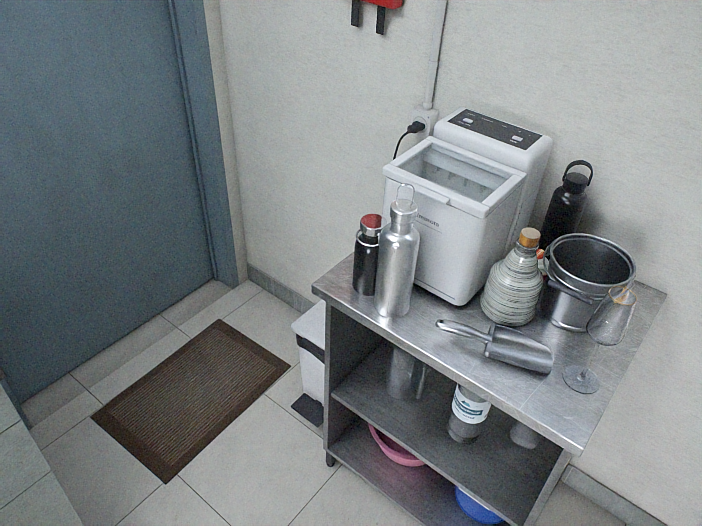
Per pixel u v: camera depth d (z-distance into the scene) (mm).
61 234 1821
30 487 1244
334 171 1824
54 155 1687
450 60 1362
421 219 1163
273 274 2393
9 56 1477
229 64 1891
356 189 1800
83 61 1633
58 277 1883
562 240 1204
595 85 1181
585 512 1788
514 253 1132
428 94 1426
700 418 1421
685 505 1592
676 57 1066
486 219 1078
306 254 2161
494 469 1430
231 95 1967
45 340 1955
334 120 1709
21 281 1784
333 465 1868
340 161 1782
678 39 1051
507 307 1167
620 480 1702
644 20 1069
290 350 2235
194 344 2228
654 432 1532
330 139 1761
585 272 1250
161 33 1789
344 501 1780
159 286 2275
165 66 1852
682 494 1579
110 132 1799
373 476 1700
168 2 1757
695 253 1224
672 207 1206
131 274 2129
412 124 1455
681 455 1515
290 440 1934
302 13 1582
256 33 1737
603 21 1113
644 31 1078
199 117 1982
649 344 1406
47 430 1932
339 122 1700
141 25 1725
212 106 1935
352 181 1793
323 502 1775
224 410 2004
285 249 2237
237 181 2200
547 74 1232
